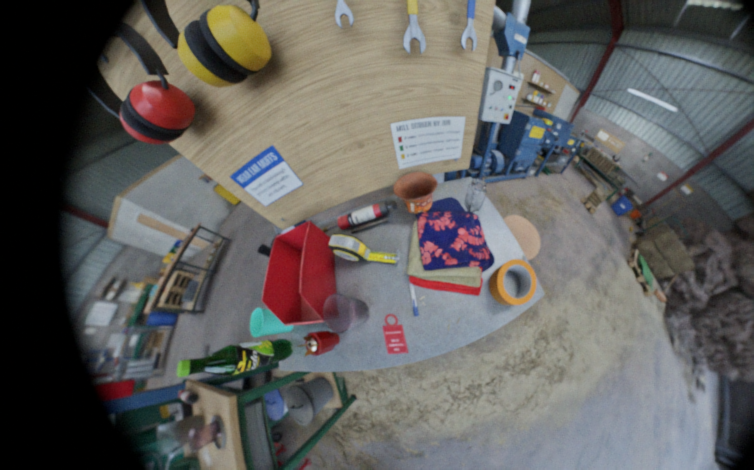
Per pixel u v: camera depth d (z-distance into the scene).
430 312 0.260
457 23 0.082
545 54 2.172
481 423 0.378
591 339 0.616
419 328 0.239
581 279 1.008
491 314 0.254
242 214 1.559
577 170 2.625
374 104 0.192
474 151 2.218
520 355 0.698
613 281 0.905
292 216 0.299
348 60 0.097
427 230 0.334
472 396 0.533
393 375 0.630
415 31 0.078
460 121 0.296
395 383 0.590
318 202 0.324
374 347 0.205
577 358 0.553
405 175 0.368
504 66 0.634
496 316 0.251
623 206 1.480
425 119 0.266
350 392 0.478
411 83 0.178
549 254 1.211
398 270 0.311
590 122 2.416
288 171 0.197
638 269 0.808
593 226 1.448
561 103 2.621
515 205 1.577
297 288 0.235
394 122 0.247
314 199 0.307
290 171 0.201
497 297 0.255
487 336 0.831
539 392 0.463
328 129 0.187
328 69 0.094
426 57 0.136
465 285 0.278
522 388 0.519
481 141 2.055
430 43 0.112
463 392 0.559
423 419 0.414
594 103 1.965
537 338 0.756
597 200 1.448
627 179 1.946
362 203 1.565
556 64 2.159
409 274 0.277
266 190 0.186
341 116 0.180
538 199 1.681
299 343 0.167
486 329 0.236
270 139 0.121
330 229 0.345
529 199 1.661
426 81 0.183
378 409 0.431
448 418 0.422
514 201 1.621
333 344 0.170
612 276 0.951
